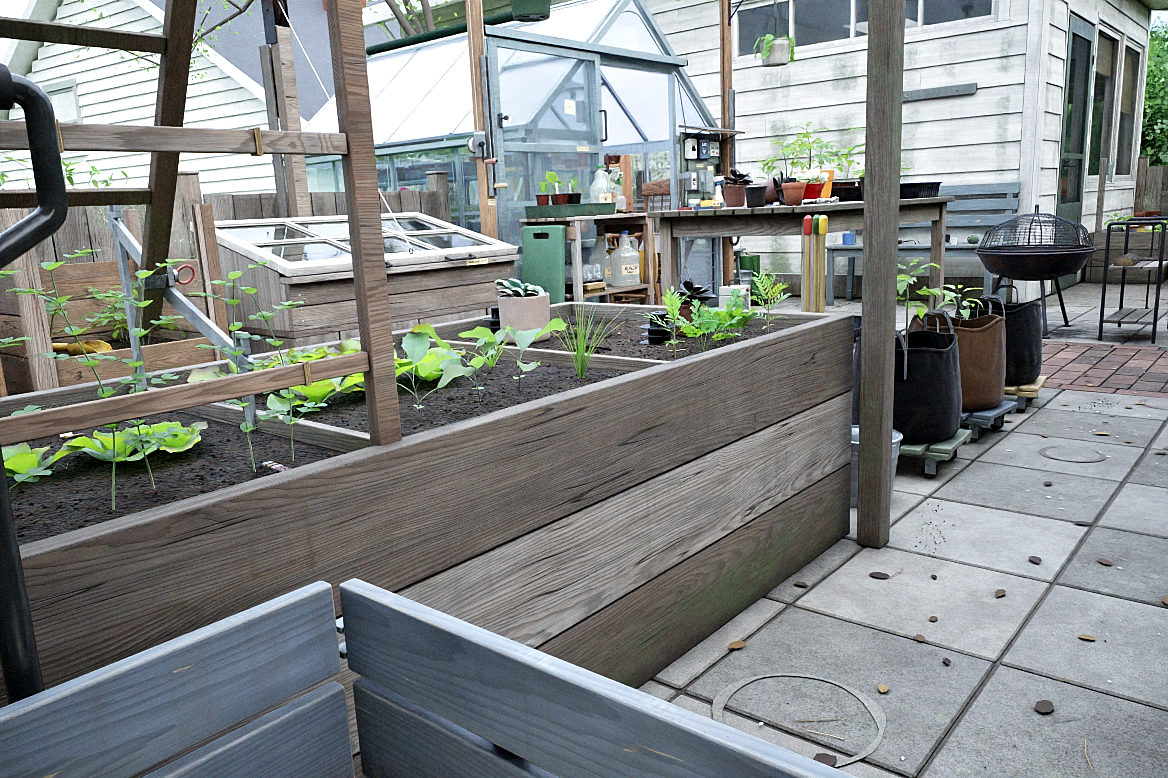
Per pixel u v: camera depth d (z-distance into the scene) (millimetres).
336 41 982
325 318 3393
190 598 884
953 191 6351
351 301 3476
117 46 1182
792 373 1850
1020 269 4838
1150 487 2407
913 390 2509
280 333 3357
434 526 1125
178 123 1300
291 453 1203
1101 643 1606
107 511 984
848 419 2101
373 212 1035
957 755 1308
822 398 1976
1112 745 1315
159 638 864
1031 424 3098
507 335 2076
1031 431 3011
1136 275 7165
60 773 590
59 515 985
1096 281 7359
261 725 707
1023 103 5989
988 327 2851
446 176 5084
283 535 958
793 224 2721
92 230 3651
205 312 3228
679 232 2998
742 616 1773
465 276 3920
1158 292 4411
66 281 3387
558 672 584
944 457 2509
